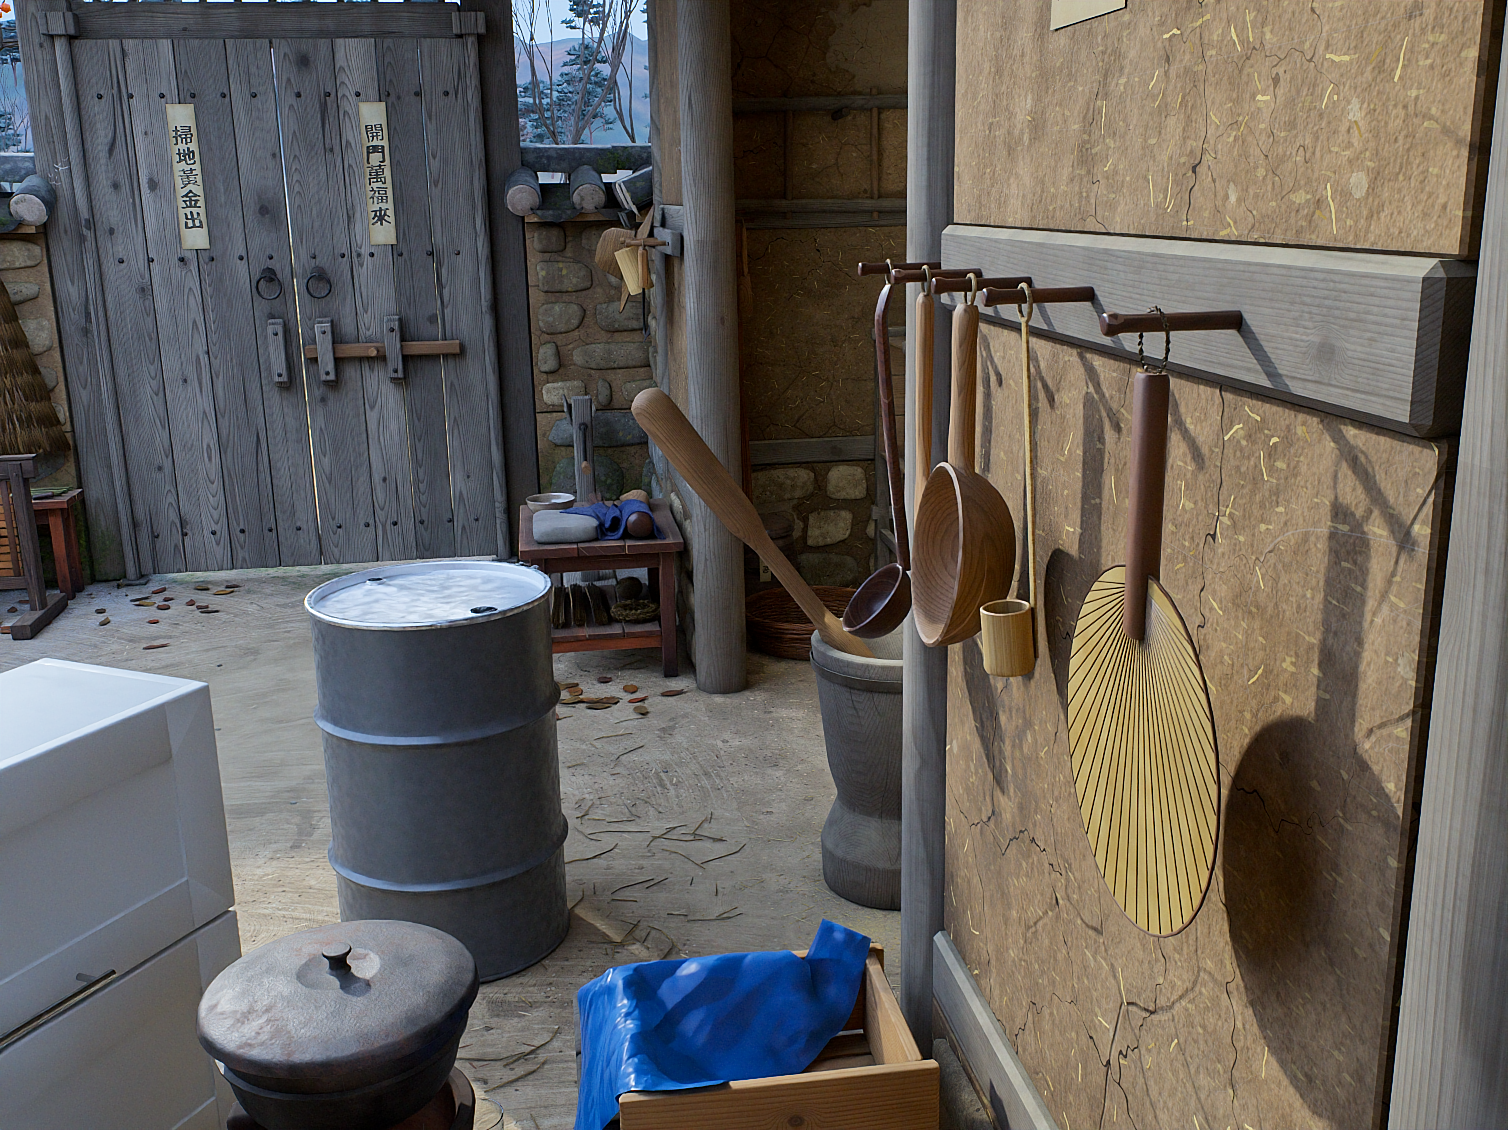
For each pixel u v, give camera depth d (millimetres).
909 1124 1454
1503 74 641
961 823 1684
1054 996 1392
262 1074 1444
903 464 4755
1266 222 906
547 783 2849
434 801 2689
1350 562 833
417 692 2634
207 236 5533
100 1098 2102
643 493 4794
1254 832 968
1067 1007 1357
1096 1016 1283
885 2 5003
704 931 2984
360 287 5669
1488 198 656
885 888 3034
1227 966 1020
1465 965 704
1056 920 1374
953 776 1706
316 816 3577
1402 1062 762
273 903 3139
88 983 2008
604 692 4425
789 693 4382
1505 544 658
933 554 1423
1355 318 787
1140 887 984
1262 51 899
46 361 5571
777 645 4680
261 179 5516
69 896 2021
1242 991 999
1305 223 861
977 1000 1632
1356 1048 857
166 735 2149
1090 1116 1313
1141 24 1072
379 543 5927
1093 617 1041
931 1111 1454
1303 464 879
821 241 5171
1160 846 947
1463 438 683
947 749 1726
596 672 4612
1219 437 986
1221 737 1008
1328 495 852
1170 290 1014
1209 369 962
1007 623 1195
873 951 1667
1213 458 996
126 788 2097
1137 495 930
